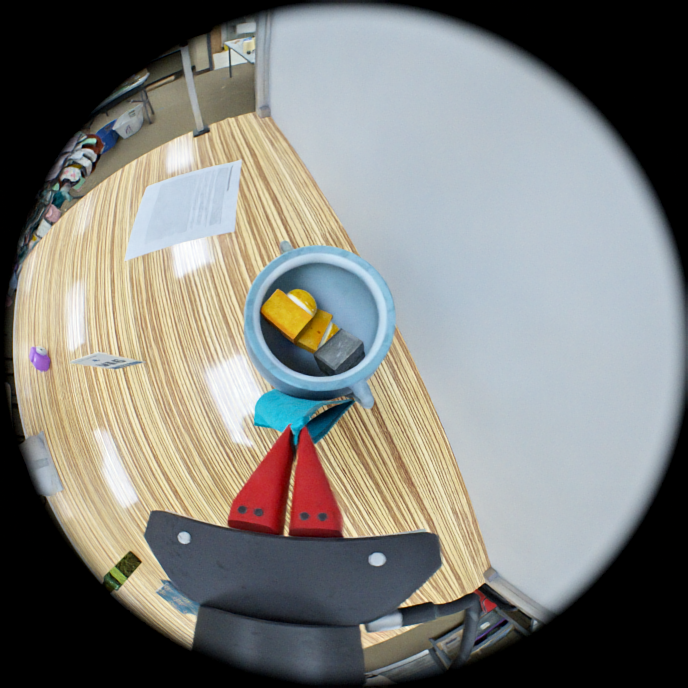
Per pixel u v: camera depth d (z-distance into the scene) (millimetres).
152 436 351
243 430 397
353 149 319
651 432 67
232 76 1665
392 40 106
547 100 59
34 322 266
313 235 488
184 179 449
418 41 90
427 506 436
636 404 88
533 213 141
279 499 95
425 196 252
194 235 434
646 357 76
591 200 84
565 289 144
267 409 251
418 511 431
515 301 206
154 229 414
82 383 316
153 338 384
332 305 424
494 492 351
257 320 264
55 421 262
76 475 256
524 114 86
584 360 144
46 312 291
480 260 228
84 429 297
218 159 479
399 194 292
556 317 164
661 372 61
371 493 421
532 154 108
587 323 132
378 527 409
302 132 434
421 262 328
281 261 275
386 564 60
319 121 347
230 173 477
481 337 278
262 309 289
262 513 81
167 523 60
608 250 90
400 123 207
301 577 53
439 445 465
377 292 297
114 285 373
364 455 433
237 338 423
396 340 484
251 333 252
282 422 182
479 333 279
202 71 1569
